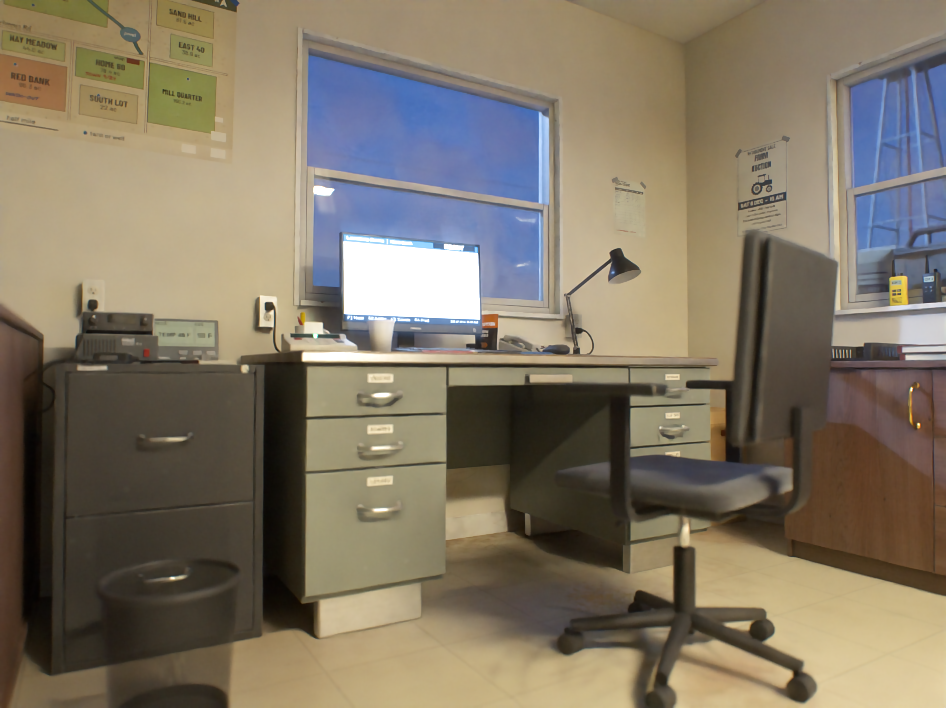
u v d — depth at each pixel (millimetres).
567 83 3072
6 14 1967
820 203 2820
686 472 1486
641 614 1580
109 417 1536
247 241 2319
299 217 2409
